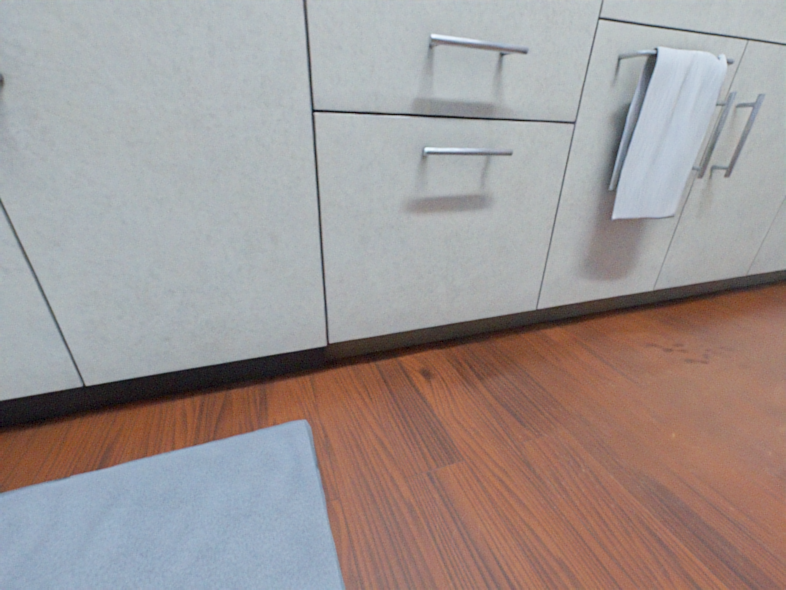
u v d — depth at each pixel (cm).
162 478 53.2
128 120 47.1
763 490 55.1
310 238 61.6
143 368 60.9
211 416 65.0
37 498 50.4
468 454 59.1
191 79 47.5
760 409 71.3
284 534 46.5
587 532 48.2
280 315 65.5
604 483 54.9
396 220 66.1
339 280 67.1
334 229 62.8
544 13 59.9
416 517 49.3
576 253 85.2
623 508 51.4
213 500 50.3
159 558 43.5
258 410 66.7
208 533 46.2
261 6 46.9
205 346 63.0
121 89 45.6
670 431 65.0
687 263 101.7
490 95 62.4
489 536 47.3
